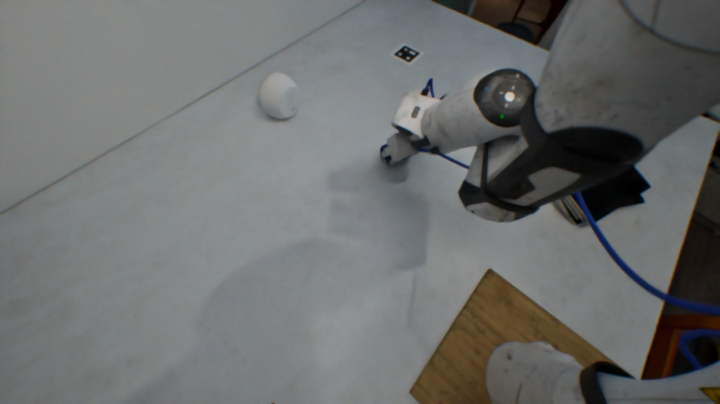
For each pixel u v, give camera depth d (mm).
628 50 121
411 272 528
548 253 548
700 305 154
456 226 576
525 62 848
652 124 142
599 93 142
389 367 451
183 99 729
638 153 156
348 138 694
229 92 775
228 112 737
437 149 377
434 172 644
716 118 997
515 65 841
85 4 488
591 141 156
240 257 541
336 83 797
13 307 495
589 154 162
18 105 504
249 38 764
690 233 1495
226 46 728
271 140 689
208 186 622
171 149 673
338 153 670
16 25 446
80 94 560
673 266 537
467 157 666
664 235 569
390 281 520
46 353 460
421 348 465
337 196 610
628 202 584
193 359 456
